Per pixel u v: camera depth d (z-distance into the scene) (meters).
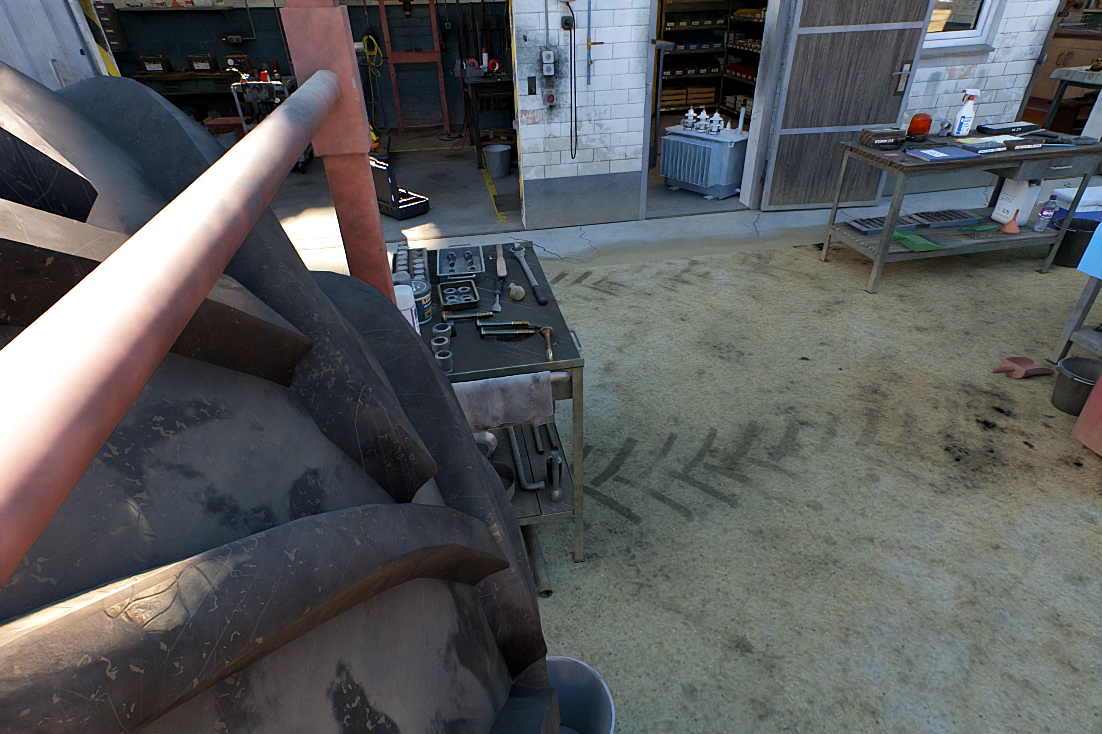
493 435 2.261
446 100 8.478
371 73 8.143
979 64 4.931
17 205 0.294
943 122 3.876
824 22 4.404
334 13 0.669
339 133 0.730
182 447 0.329
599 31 4.273
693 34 8.642
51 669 0.196
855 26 4.424
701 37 8.556
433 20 7.617
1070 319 2.977
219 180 0.310
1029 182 3.829
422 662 0.421
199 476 0.327
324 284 0.678
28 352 0.166
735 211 5.180
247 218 0.311
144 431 0.316
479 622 0.559
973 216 4.048
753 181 5.114
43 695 0.193
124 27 7.437
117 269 0.214
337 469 0.435
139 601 0.223
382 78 8.196
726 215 5.102
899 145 3.631
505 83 6.183
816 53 4.507
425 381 0.630
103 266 0.216
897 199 3.484
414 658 0.413
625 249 4.525
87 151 0.448
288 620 0.270
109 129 0.507
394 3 7.792
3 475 0.137
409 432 0.471
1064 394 2.719
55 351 0.169
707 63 8.514
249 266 0.460
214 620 0.242
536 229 5.037
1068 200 4.190
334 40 0.681
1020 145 3.520
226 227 0.284
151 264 0.224
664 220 5.042
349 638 0.361
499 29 8.099
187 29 7.551
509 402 1.529
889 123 4.800
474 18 8.036
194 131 0.496
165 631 0.226
